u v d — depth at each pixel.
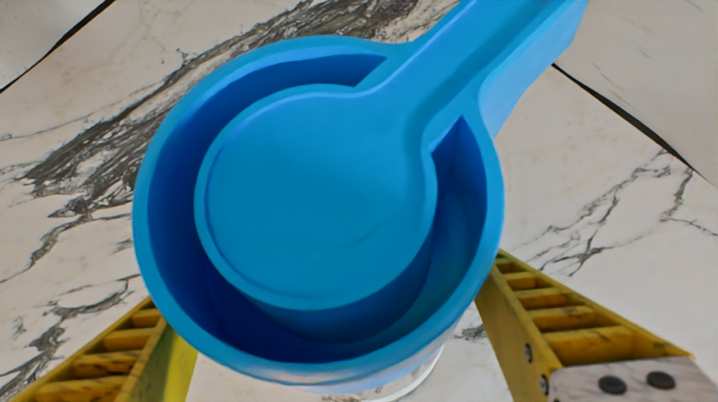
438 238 0.167
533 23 0.140
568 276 0.555
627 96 0.587
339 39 0.143
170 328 0.140
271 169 0.133
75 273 0.574
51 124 0.627
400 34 0.645
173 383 0.138
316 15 0.657
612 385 0.102
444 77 0.138
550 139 0.599
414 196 0.128
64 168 0.610
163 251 0.135
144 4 0.670
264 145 0.136
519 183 0.585
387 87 0.139
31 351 0.552
